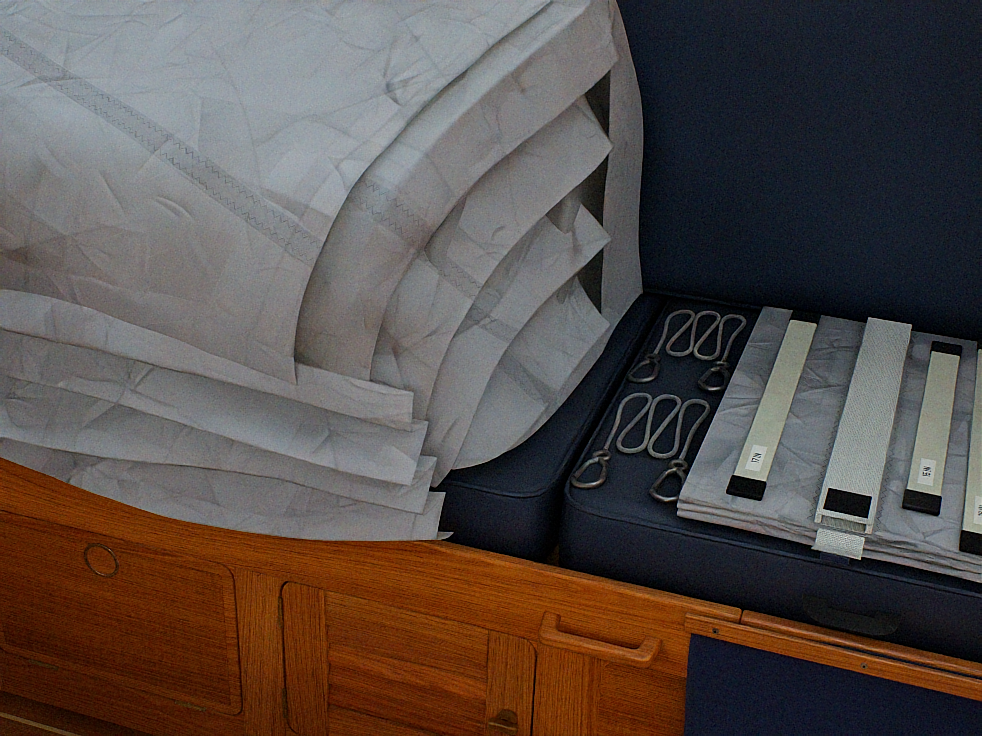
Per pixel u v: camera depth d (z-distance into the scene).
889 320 1.650
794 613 1.268
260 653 1.521
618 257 1.553
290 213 1.161
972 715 1.219
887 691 1.238
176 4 1.314
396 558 1.371
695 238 1.687
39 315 1.283
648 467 1.362
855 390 1.435
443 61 1.247
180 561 1.502
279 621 1.486
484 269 1.272
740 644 1.272
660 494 1.319
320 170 1.167
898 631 1.238
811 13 1.535
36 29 1.298
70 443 1.338
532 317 1.418
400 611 1.426
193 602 1.523
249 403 1.269
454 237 1.255
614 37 1.366
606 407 1.524
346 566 1.398
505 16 1.283
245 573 1.476
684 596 1.288
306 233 1.157
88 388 1.312
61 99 1.240
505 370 1.374
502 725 1.419
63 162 1.212
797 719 1.285
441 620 1.412
